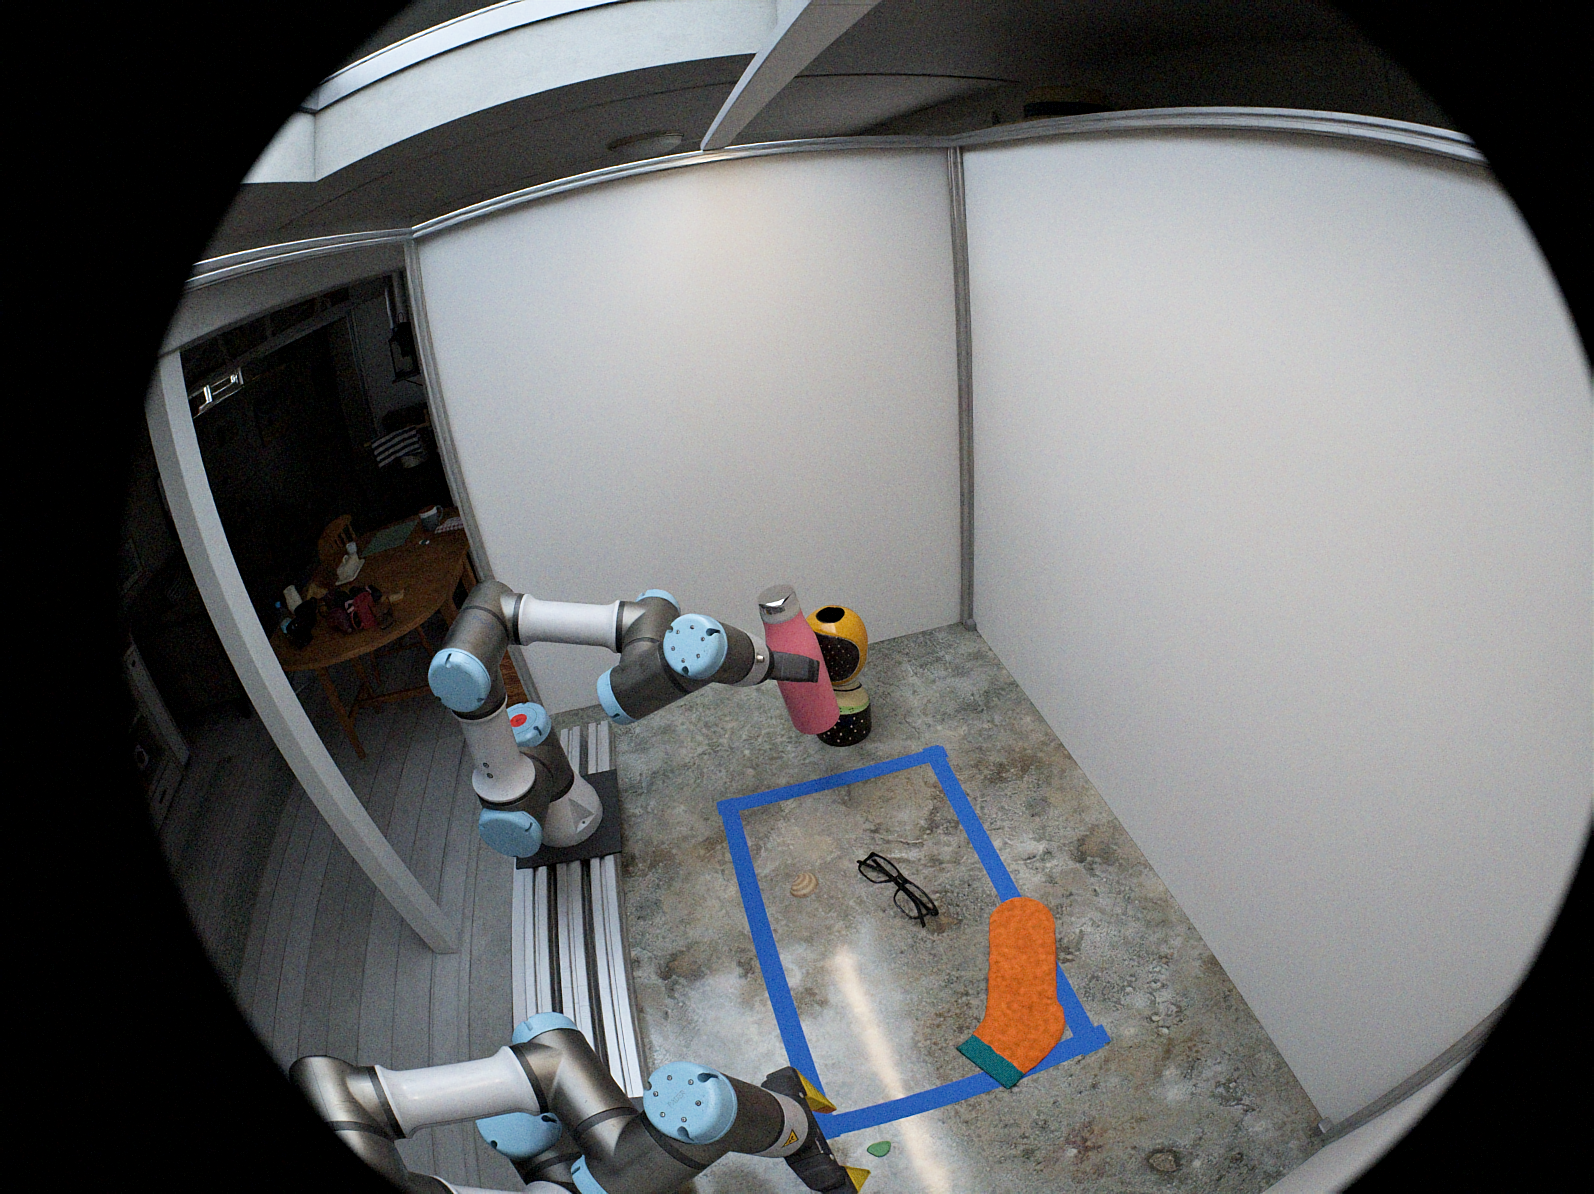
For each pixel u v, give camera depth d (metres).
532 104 1.029
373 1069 0.286
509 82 0.889
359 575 2.211
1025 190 0.824
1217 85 0.848
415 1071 0.313
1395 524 0.426
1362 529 0.464
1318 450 0.495
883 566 1.336
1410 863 0.429
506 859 1.984
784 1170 0.565
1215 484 0.648
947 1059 0.690
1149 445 0.744
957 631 1.432
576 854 0.928
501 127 1.141
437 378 0.895
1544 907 0.261
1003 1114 0.616
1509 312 0.256
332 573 2.262
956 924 0.863
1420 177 0.282
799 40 0.306
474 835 2.064
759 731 1.217
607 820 0.987
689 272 0.960
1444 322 0.321
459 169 1.464
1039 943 0.813
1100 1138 0.565
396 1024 1.363
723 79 1.249
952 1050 0.701
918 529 1.318
